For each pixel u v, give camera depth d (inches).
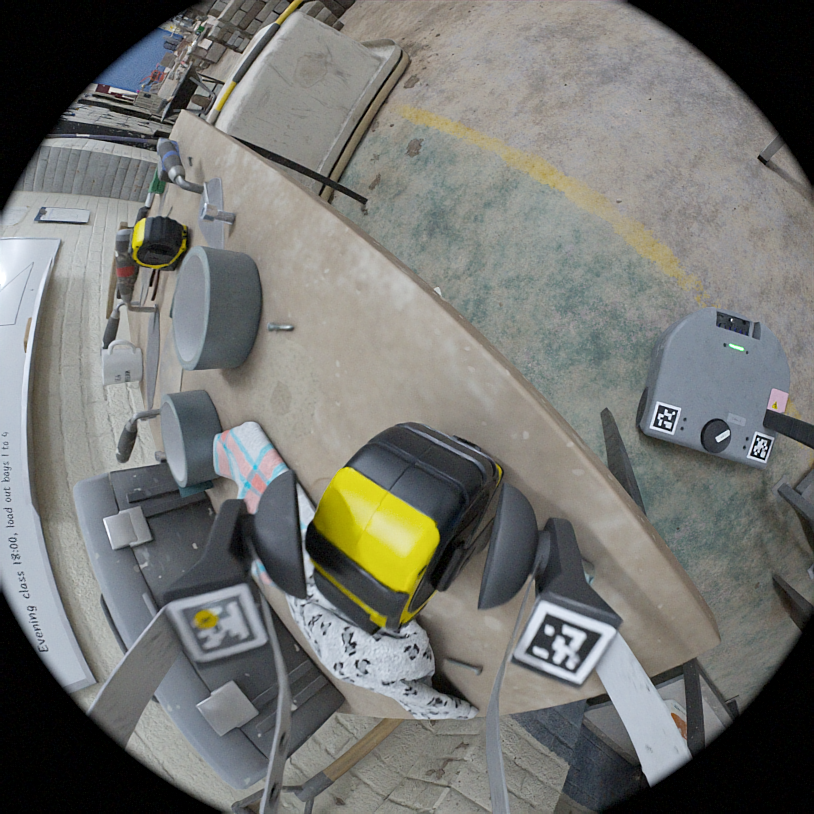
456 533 3.80
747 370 16.11
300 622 8.83
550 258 29.69
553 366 31.32
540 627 2.09
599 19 16.73
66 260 28.69
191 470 10.28
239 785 4.58
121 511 9.65
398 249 39.62
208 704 6.59
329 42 25.74
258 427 9.24
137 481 11.29
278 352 8.41
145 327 19.30
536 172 28.42
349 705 10.31
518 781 13.70
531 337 32.19
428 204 36.29
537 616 2.12
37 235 25.06
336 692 10.18
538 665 2.04
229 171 9.85
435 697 5.86
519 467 5.20
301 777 12.01
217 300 7.44
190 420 10.30
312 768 13.11
